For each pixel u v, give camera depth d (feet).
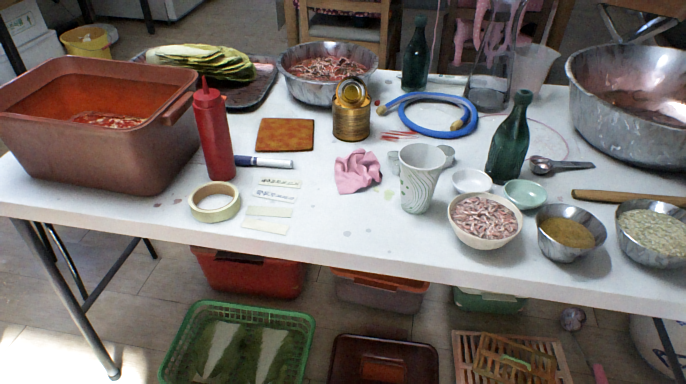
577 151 3.220
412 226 2.635
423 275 2.474
